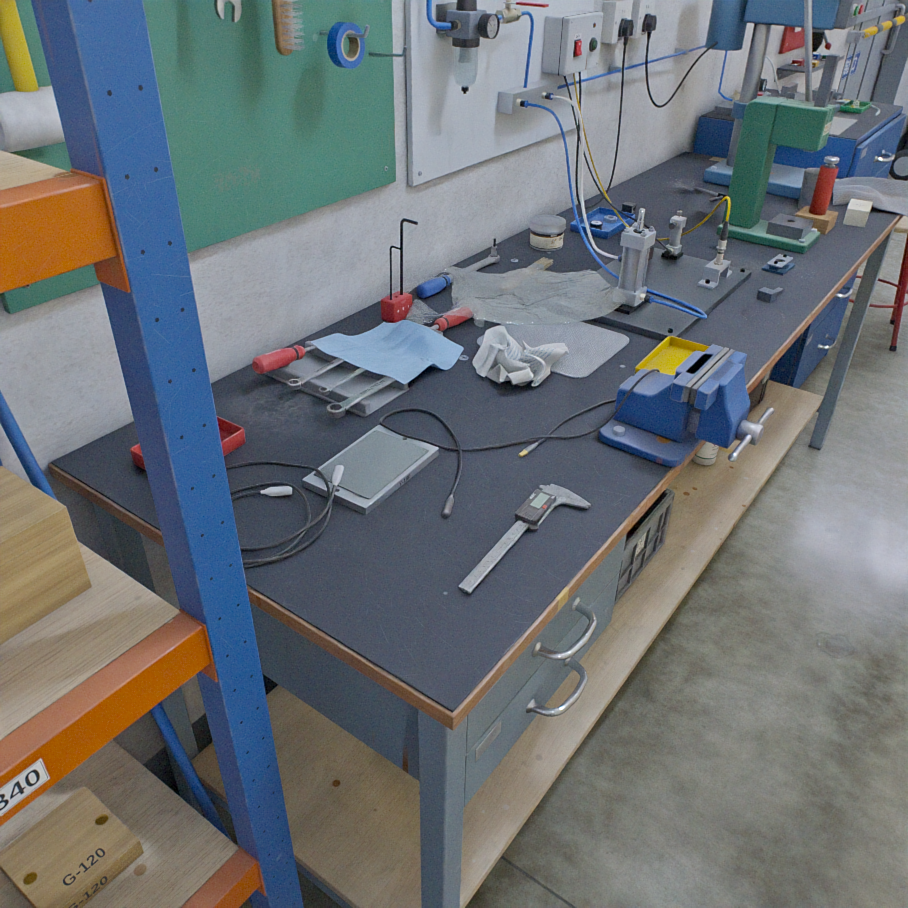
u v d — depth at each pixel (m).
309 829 1.385
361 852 1.354
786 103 1.751
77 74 0.477
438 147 1.556
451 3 1.440
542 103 1.734
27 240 0.486
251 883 0.970
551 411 1.250
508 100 1.646
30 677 0.685
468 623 0.880
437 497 1.065
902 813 1.625
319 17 1.216
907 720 1.812
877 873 1.523
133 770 1.060
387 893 1.299
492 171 1.758
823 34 2.052
